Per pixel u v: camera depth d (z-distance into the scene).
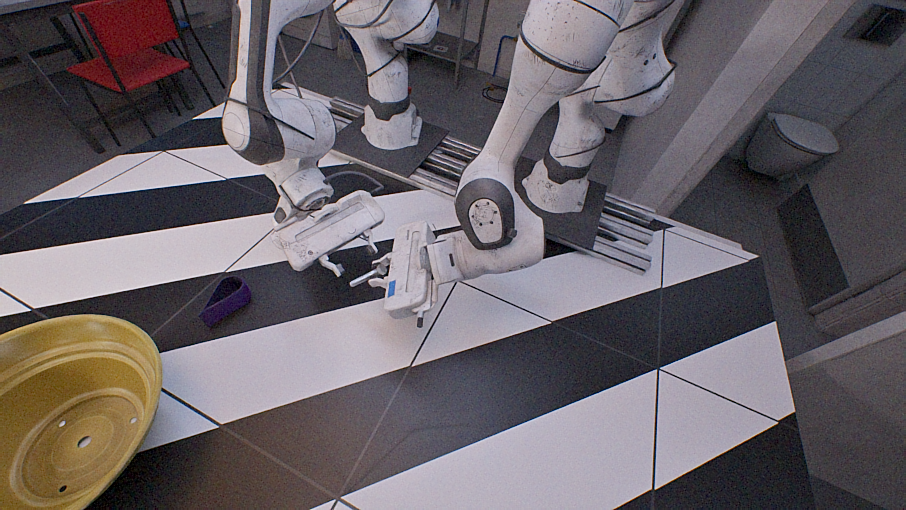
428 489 0.542
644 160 1.818
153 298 0.695
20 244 0.741
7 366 0.507
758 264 0.948
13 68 2.372
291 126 0.515
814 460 1.061
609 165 2.568
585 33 0.363
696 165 1.498
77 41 2.605
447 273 0.521
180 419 0.566
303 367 0.641
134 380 0.559
